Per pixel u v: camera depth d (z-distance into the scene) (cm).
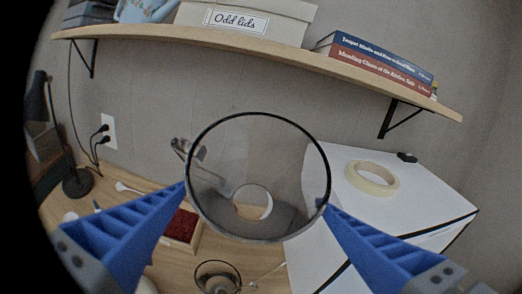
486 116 64.3
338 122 46.0
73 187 15.5
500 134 64.2
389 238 6.7
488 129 68.9
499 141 64.2
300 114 43.0
